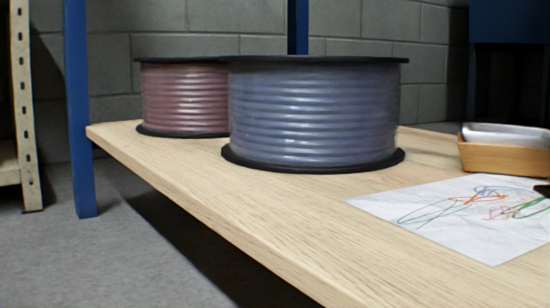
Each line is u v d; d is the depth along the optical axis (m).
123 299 0.597
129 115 1.494
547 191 0.416
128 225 0.876
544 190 0.420
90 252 0.744
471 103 2.185
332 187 0.459
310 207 0.397
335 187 0.459
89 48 1.384
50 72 1.331
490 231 0.332
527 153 0.475
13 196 1.040
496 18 1.991
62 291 0.607
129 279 0.655
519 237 0.317
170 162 0.566
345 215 0.376
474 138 0.500
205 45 1.598
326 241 0.322
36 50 1.296
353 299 0.246
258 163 0.532
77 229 0.846
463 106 2.484
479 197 0.418
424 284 0.255
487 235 0.324
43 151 1.360
